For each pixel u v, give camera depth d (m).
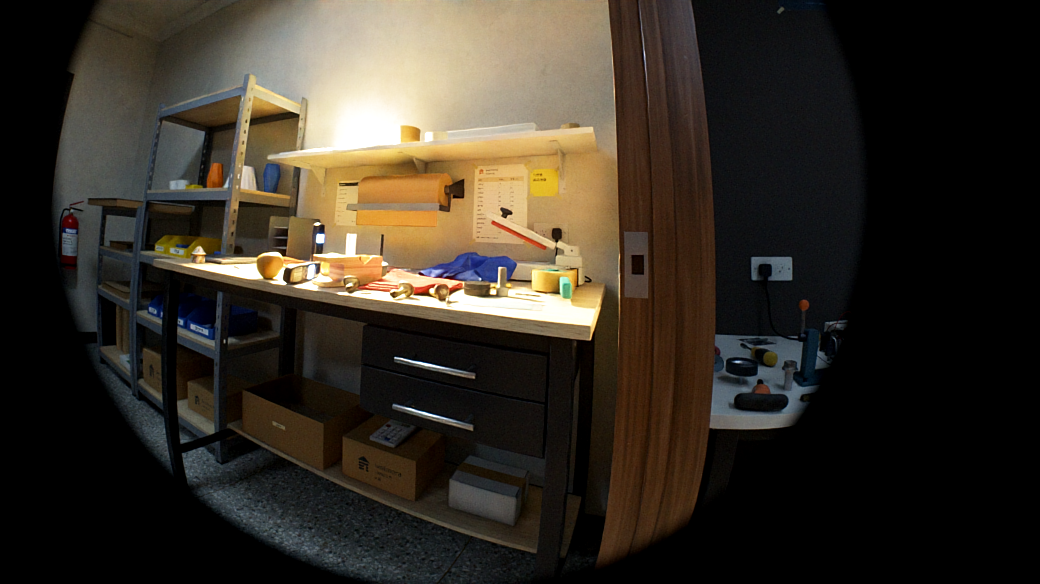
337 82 1.784
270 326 1.732
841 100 0.917
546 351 0.611
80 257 2.244
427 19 1.610
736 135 1.048
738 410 0.497
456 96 1.484
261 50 2.112
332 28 1.866
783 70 1.007
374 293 0.785
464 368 0.655
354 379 1.483
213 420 1.428
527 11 1.409
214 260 1.165
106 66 2.434
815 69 0.963
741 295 0.979
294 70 1.942
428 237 1.439
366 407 0.728
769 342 0.856
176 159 2.364
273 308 1.740
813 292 0.892
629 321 0.522
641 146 0.552
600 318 1.136
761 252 0.974
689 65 0.538
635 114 0.563
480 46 1.473
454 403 0.652
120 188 2.574
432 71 1.553
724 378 0.641
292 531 0.977
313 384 1.443
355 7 1.820
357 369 1.484
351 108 1.716
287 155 1.506
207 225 2.080
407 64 1.616
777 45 1.022
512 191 1.322
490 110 1.410
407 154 1.348
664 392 0.477
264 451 1.446
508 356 0.626
